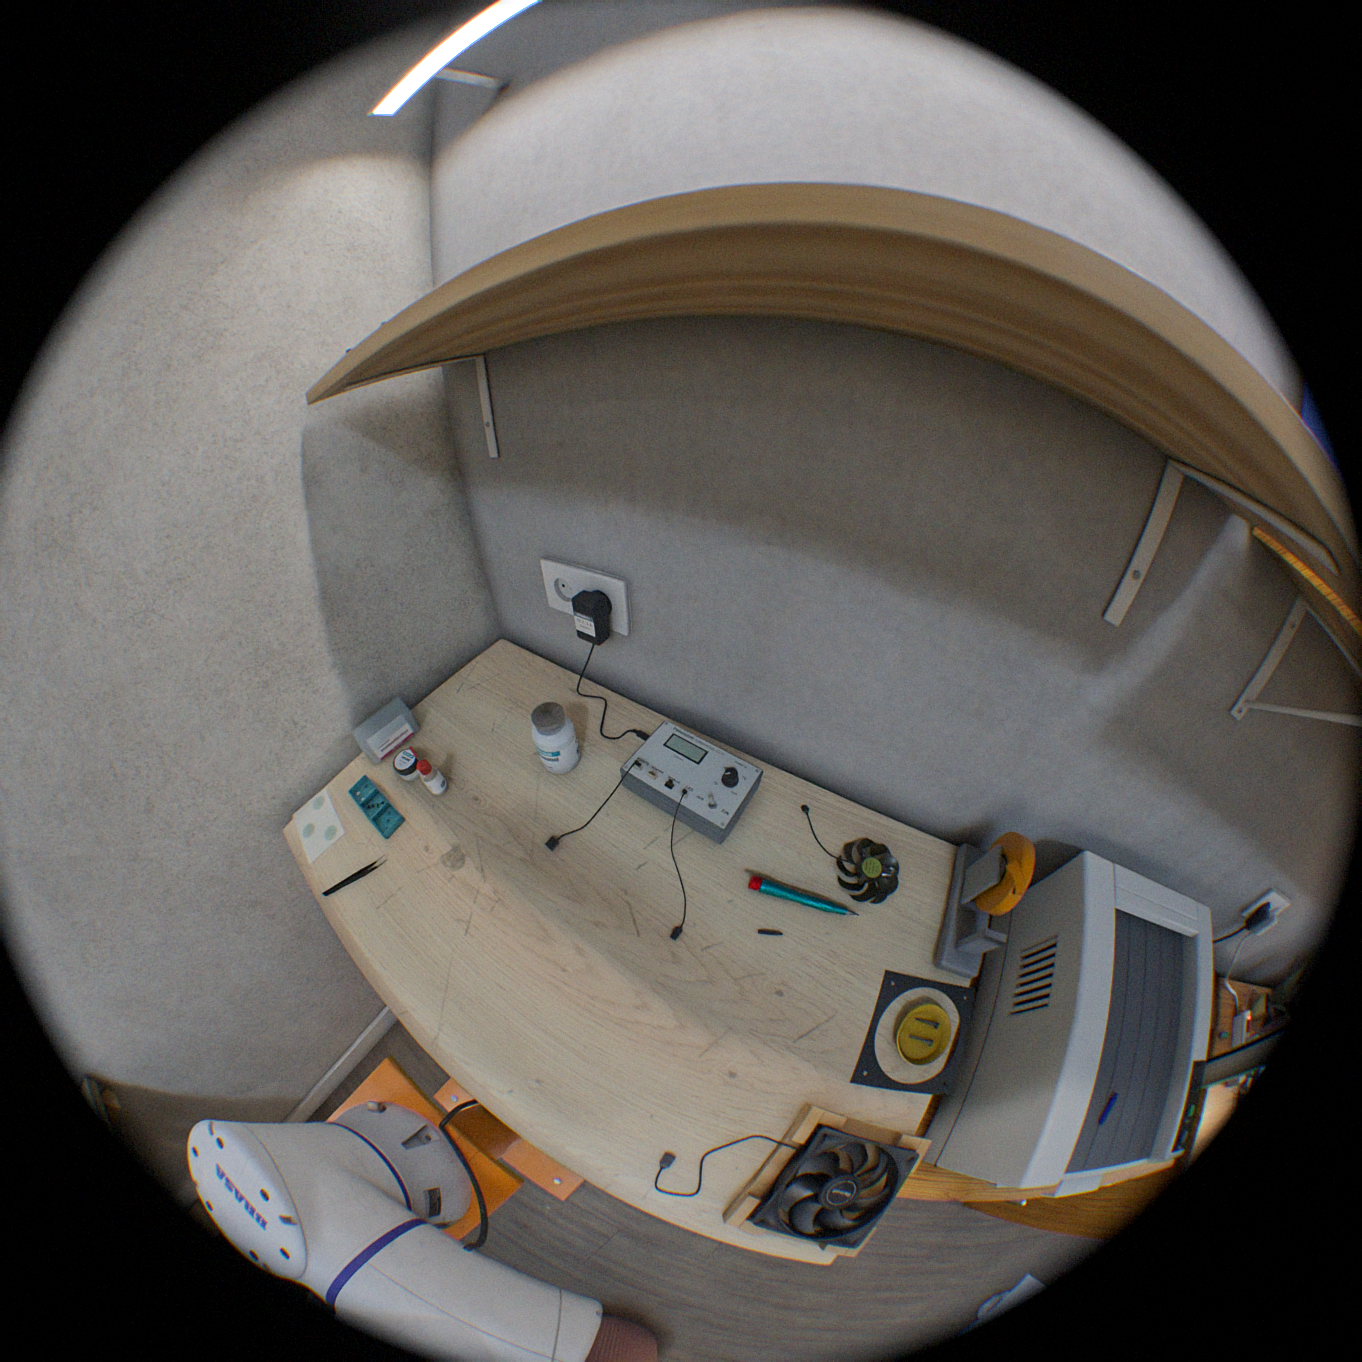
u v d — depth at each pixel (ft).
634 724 1.925
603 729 1.903
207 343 0.384
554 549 1.744
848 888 1.295
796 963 1.125
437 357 0.965
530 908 1.279
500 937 1.188
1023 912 1.030
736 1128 0.714
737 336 0.811
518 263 0.325
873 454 0.843
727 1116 0.749
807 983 1.068
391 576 1.672
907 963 1.062
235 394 0.622
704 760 1.601
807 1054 0.883
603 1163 0.620
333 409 1.035
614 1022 0.997
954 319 0.340
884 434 0.793
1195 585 0.380
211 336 0.381
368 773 1.666
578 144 0.440
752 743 1.813
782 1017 0.990
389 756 1.751
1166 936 0.495
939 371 0.608
